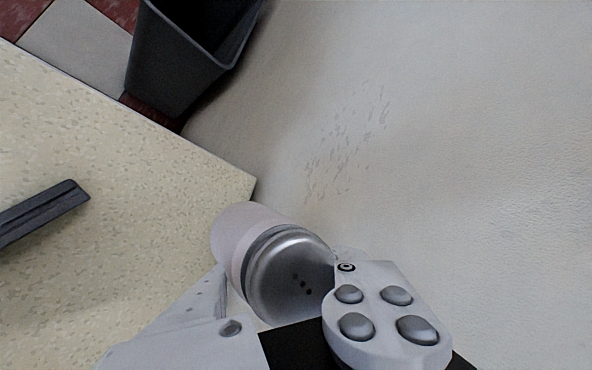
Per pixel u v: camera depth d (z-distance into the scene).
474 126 0.141
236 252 0.096
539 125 0.118
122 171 0.194
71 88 0.173
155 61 0.668
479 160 0.131
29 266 0.158
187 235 0.231
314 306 0.081
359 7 0.317
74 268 0.173
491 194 0.120
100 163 0.185
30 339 0.157
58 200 0.156
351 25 0.311
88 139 0.180
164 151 0.217
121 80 0.920
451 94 0.161
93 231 0.181
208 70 0.631
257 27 0.805
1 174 0.150
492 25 0.161
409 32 0.220
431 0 0.217
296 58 0.406
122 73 0.922
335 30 0.340
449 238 0.125
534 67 0.131
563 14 0.132
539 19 0.140
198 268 0.238
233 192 0.268
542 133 0.116
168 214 0.219
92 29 0.860
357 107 0.228
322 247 0.084
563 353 0.084
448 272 0.119
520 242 0.105
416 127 0.170
